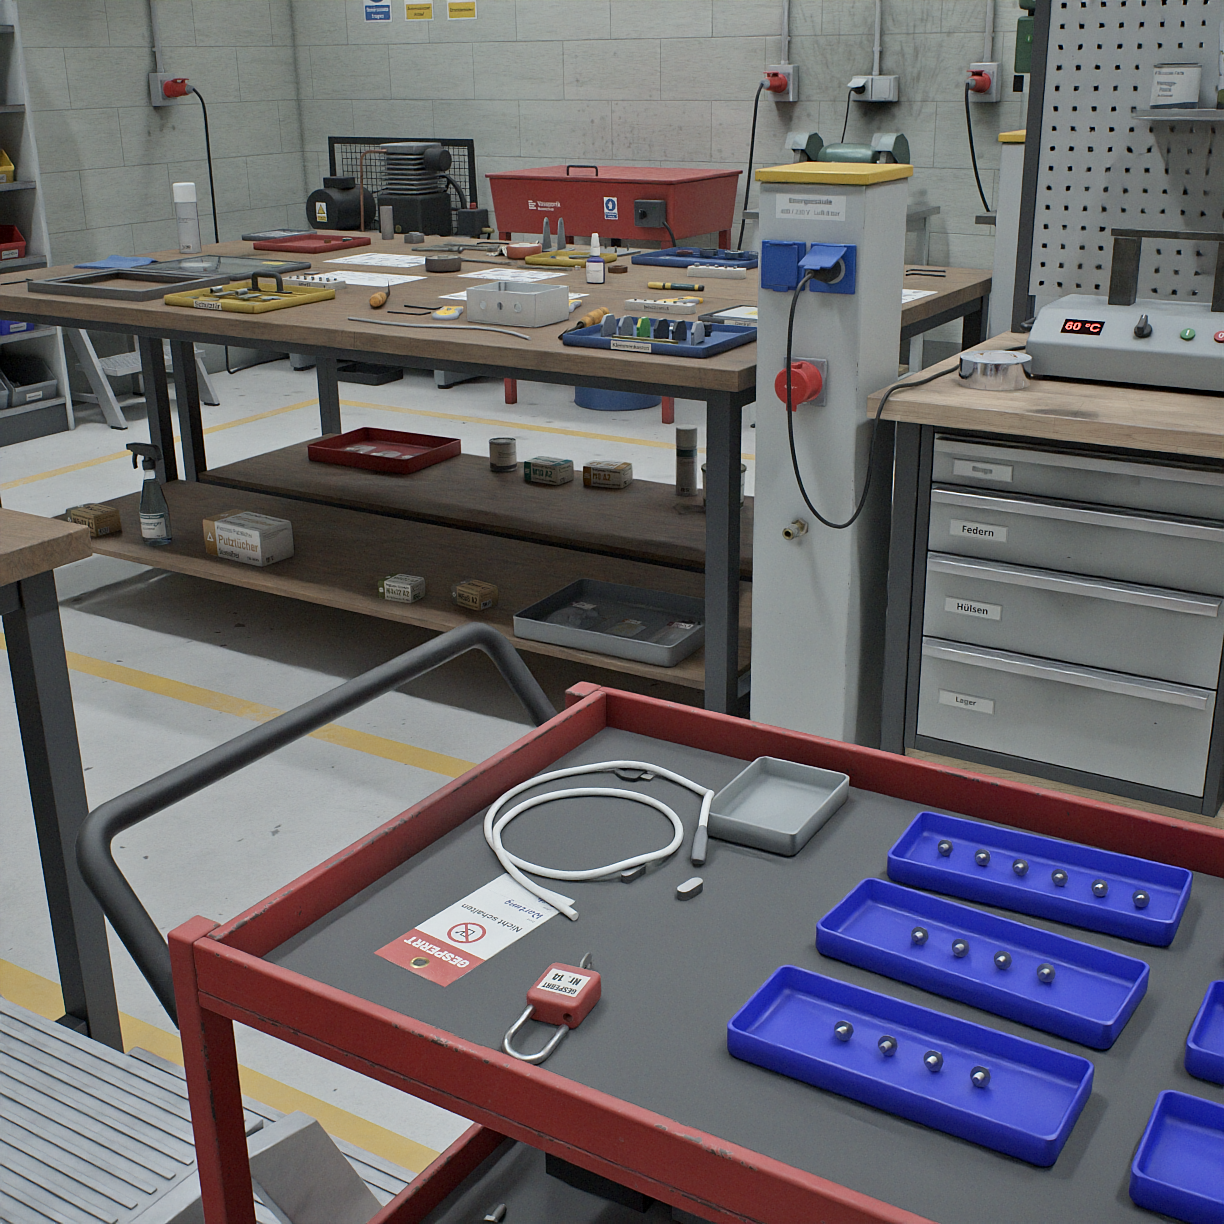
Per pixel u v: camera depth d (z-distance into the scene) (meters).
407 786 3.215
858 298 2.619
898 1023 0.986
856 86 5.976
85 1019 2.087
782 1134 0.895
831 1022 0.993
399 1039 0.947
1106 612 2.585
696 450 4.423
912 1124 0.902
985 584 2.687
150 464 4.016
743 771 1.298
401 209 6.984
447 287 3.811
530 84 6.911
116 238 6.853
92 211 6.719
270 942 1.086
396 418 6.492
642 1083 0.941
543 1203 1.333
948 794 1.270
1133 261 2.736
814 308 2.668
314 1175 1.485
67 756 1.975
